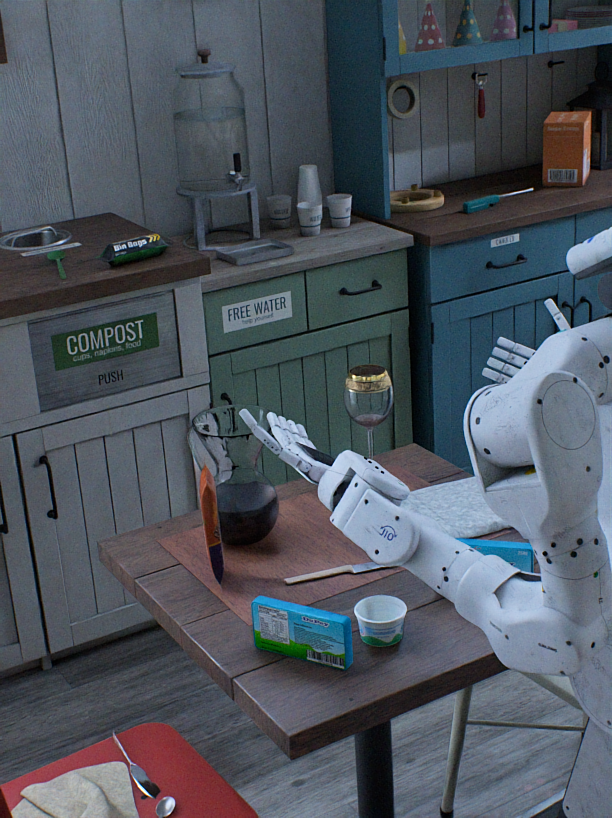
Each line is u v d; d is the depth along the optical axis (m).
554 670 1.590
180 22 3.469
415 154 3.950
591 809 1.937
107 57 3.395
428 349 3.625
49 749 2.900
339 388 3.537
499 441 1.543
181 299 3.053
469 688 2.482
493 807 2.634
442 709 2.950
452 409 3.721
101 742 2.164
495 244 3.608
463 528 2.126
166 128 3.540
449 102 3.956
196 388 3.147
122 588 3.221
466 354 3.685
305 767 2.788
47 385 2.951
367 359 3.556
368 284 3.473
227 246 3.460
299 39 3.664
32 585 3.080
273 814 2.654
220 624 1.929
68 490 3.061
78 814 1.985
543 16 3.692
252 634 1.898
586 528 1.533
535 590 1.670
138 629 3.335
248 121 3.660
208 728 2.937
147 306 3.018
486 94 4.018
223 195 3.400
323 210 3.798
